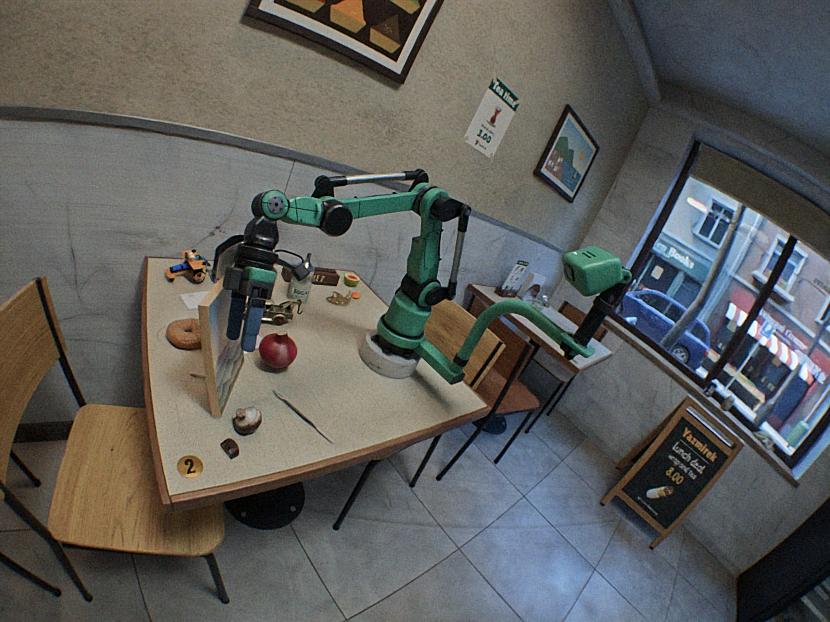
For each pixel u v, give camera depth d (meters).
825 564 0.639
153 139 0.591
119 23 0.371
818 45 0.466
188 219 0.767
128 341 0.821
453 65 0.940
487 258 1.730
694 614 1.037
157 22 0.425
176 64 0.517
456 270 0.675
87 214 0.570
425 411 0.701
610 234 2.223
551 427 2.277
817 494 1.022
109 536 0.398
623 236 2.152
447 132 1.108
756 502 1.357
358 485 0.967
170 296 0.648
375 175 0.534
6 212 0.406
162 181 0.665
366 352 0.755
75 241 0.578
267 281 0.390
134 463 0.553
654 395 2.002
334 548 1.004
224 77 0.608
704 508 1.635
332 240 1.110
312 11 0.602
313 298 0.924
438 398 0.761
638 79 1.590
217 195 0.784
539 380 2.682
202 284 0.744
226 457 0.414
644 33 1.341
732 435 1.358
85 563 0.529
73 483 0.427
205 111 0.632
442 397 0.771
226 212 0.828
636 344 2.082
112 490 0.474
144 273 0.667
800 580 0.736
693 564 1.393
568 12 1.005
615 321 2.383
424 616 0.881
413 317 0.712
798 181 1.167
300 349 0.706
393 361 0.733
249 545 0.879
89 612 0.427
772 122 1.195
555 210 1.871
